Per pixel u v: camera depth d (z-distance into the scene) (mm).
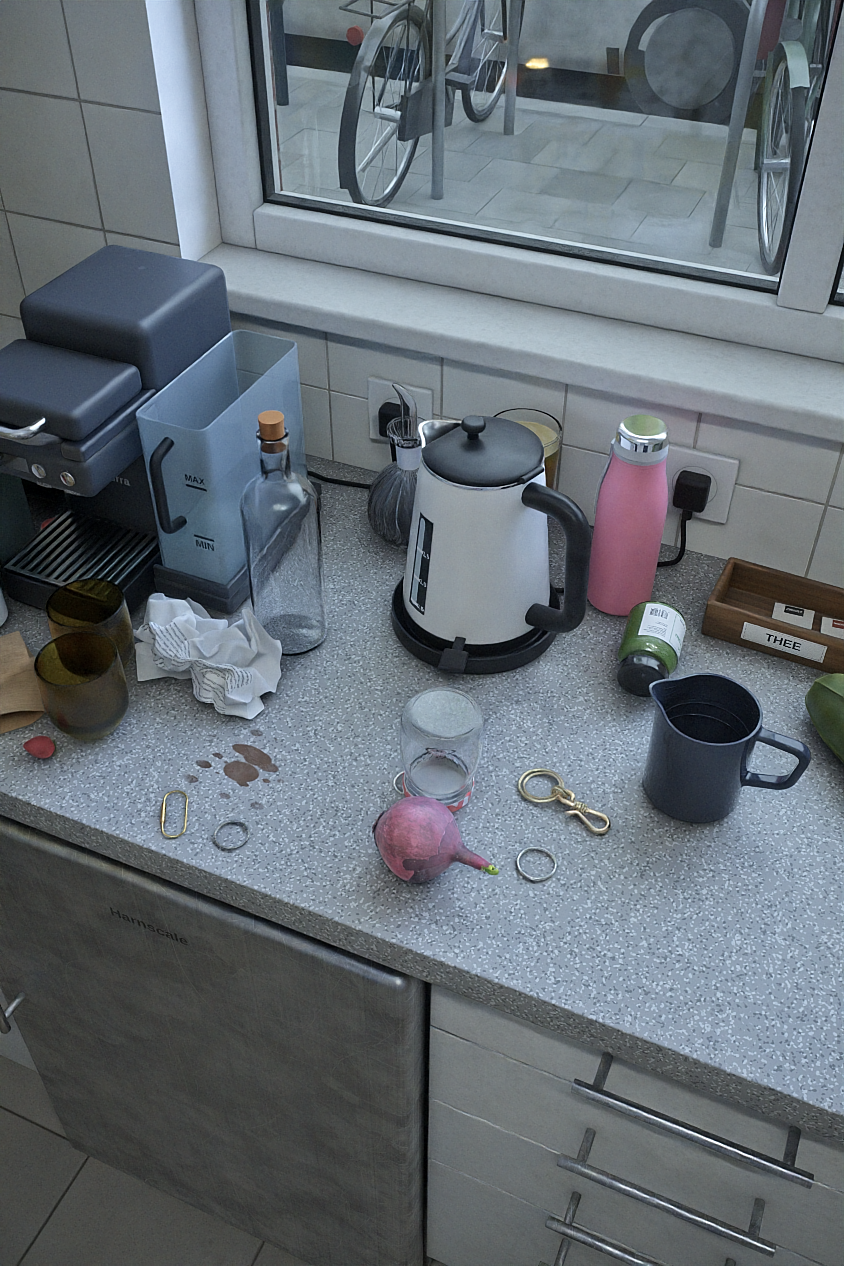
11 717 1132
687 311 1250
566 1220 1162
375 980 999
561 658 1200
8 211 1444
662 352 1237
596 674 1182
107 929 1157
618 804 1054
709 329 1253
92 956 1215
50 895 1162
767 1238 1080
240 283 1361
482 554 1103
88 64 1266
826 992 912
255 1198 1486
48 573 1228
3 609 1225
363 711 1142
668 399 1203
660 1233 1164
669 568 1312
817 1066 865
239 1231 1641
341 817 1042
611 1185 1049
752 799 1059
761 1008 901
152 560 1247
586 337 1262
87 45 1252
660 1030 887
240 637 1167
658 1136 1045
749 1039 882
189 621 1177
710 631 1220
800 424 1160
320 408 1434
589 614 1252
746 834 1029
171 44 1250
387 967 1000
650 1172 1093
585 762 1092
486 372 1303
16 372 1110
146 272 1198
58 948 1239
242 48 1286
